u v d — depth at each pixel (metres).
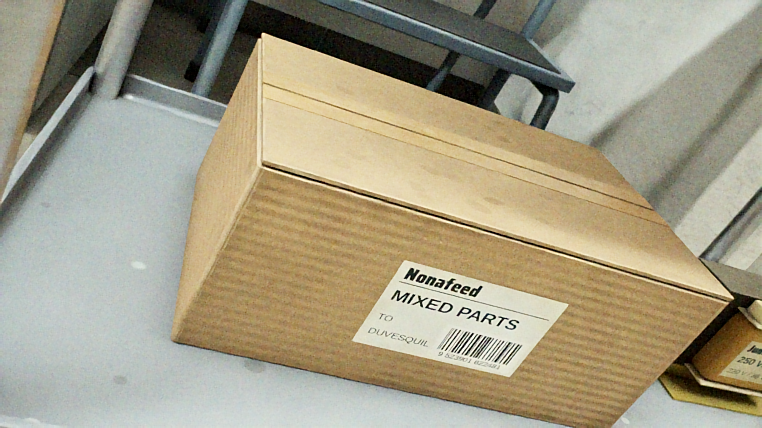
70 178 0.536
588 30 1.266
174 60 1.227
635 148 1.019
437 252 0.416
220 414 0.398
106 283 0.453
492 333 0.454
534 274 0.433
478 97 1.583
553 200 0.487
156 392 0.394
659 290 0.450
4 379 0.364
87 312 0.426
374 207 0.395
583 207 0.498
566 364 0.477
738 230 0.805
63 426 0.354
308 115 0.448
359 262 0.414
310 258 0.409
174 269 0.491
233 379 0.425
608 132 1.094
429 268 0.421
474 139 0.533
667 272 0.455
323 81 0.514
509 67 1.026
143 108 0.680
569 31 1.329
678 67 0.999
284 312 0.428
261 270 0.410
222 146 0.525
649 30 1.097
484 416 0.485
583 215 0.484
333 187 0.387
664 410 0.578
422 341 0.452
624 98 1.089
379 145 0.451
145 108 0.681
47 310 0.415
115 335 0.418
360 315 0.435
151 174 0.585
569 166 0.567
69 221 0.492
